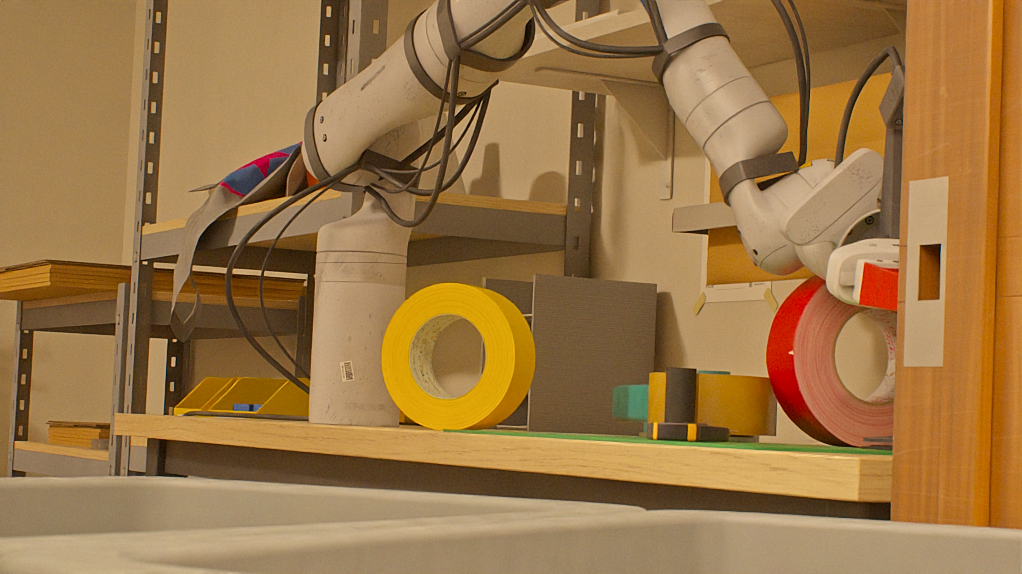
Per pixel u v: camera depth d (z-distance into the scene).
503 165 2.996
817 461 1.185
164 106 4.426
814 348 1.648
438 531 0.664
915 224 1.105
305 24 3.728
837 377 1.653
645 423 1.778
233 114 4.036
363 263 2.040
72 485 0.943
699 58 1.692
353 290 2.038
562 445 1.451
